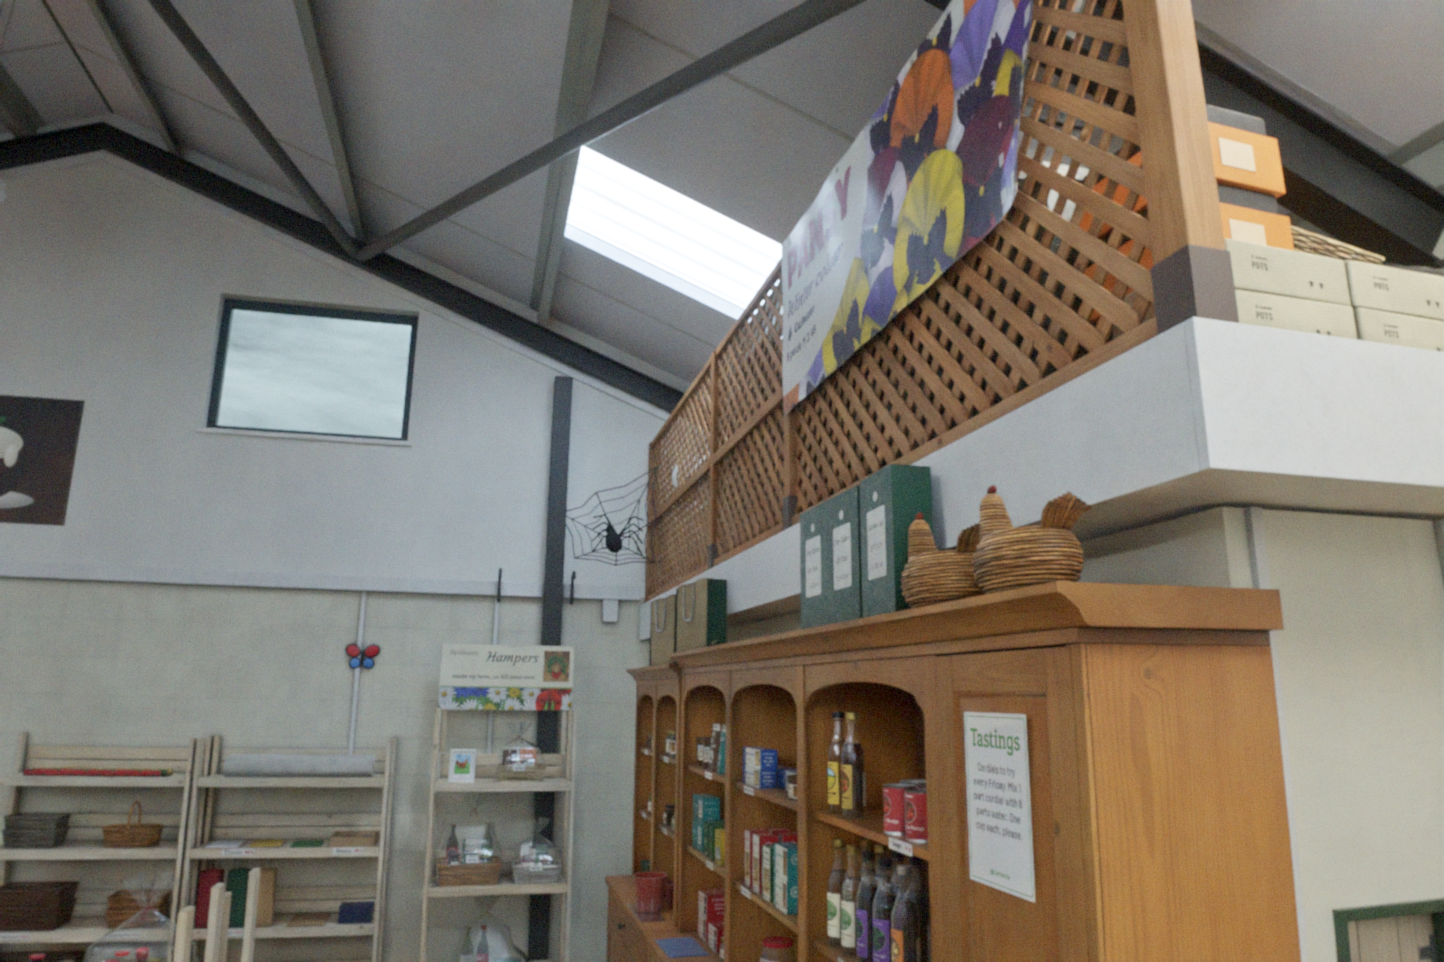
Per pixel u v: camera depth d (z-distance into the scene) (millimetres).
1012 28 2012
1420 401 1505
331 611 5807
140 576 5529
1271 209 1705
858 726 2682
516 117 4477
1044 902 1469
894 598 2083
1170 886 1379
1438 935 1634
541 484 6310
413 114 4788
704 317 5696
